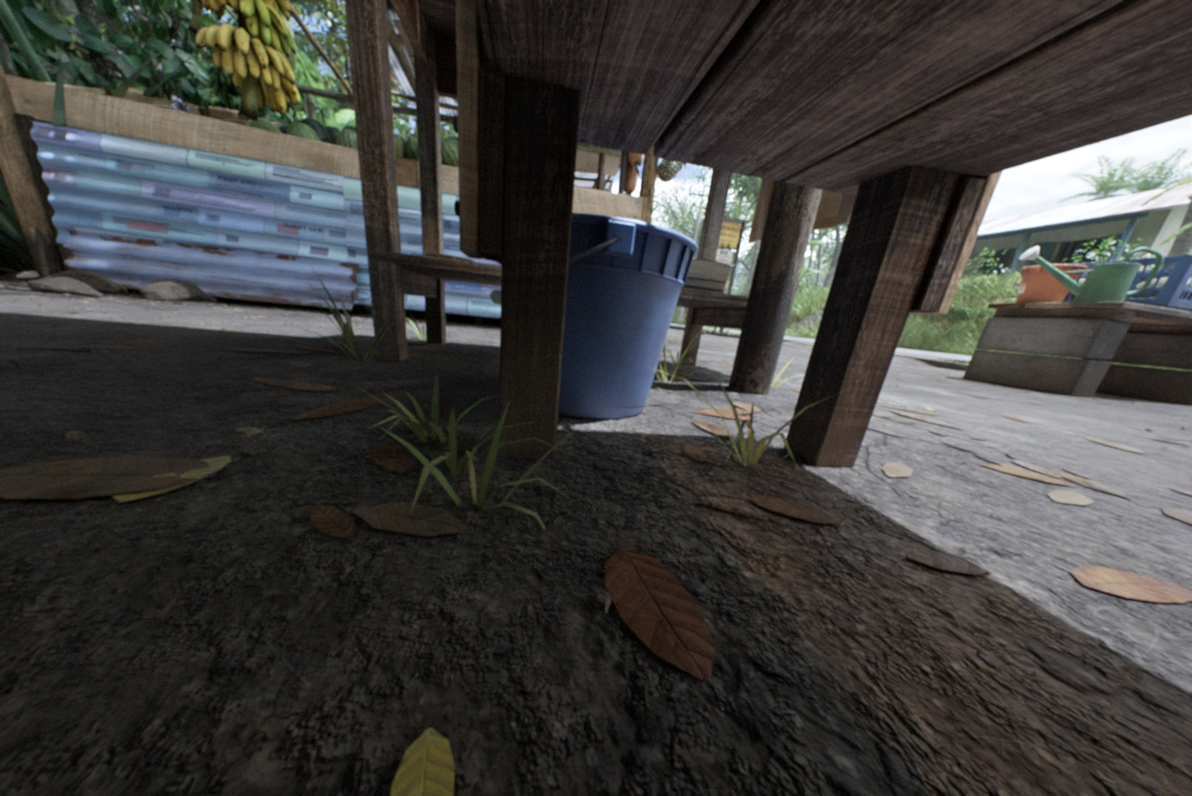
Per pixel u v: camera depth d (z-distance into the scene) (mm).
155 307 1203
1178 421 1011
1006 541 250
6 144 1517
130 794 87
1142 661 159
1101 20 148
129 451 248
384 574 163
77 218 1620
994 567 218
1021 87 188
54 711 101
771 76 198
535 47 195
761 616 162
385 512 206
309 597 147
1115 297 1386
